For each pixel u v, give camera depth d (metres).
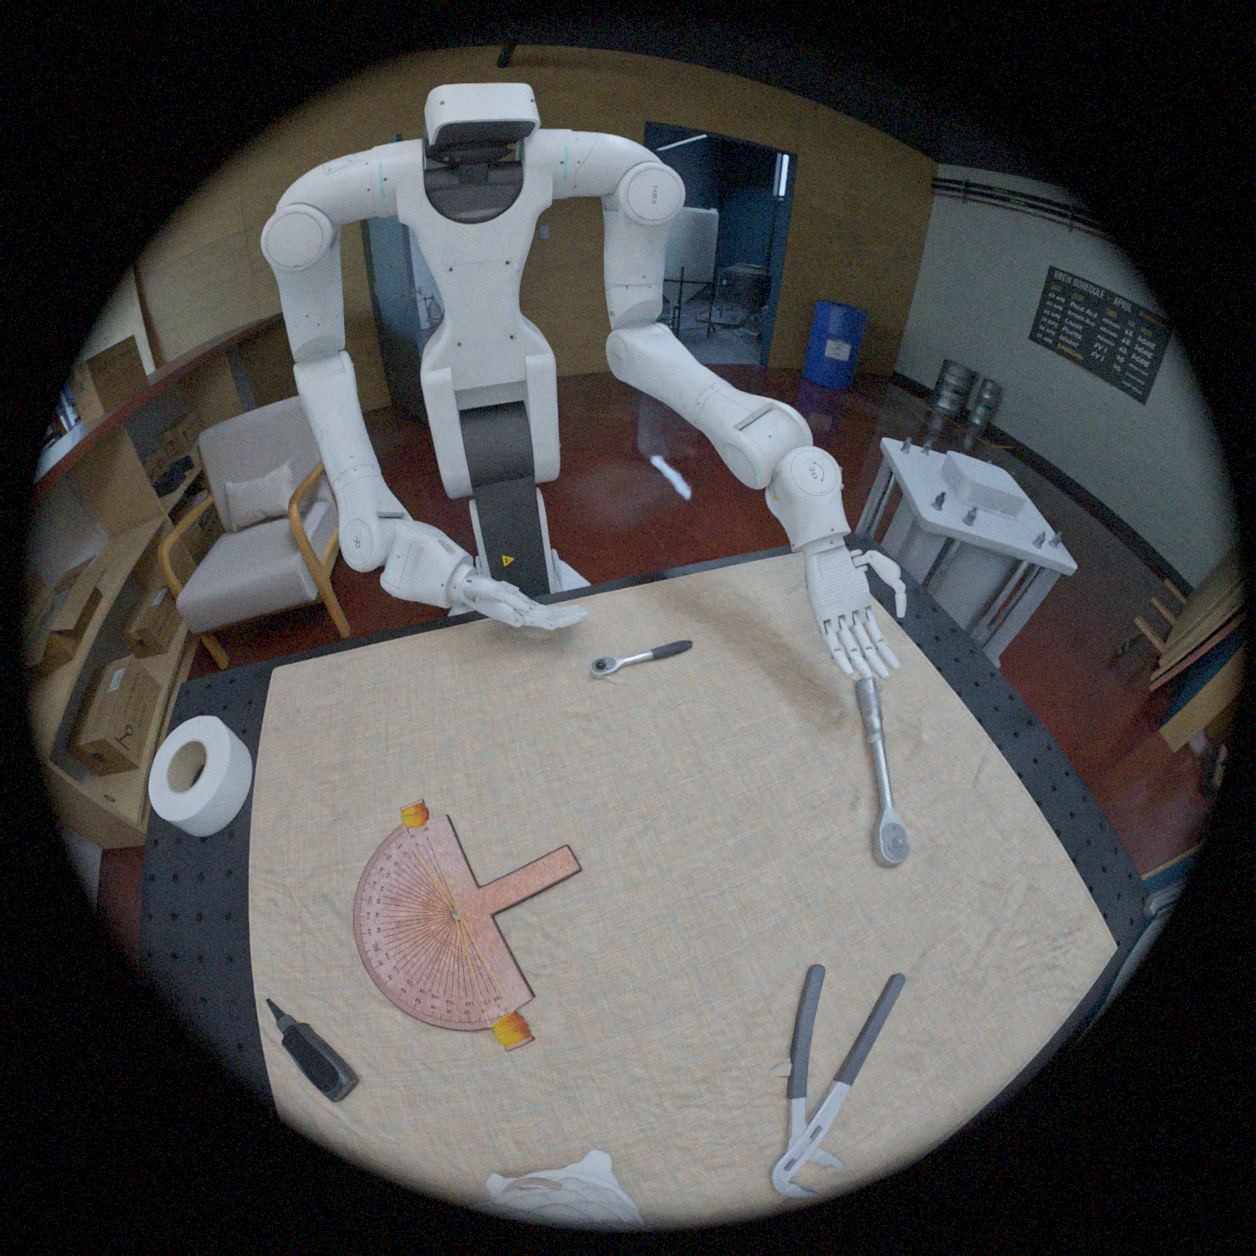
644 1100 0.257
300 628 1.605
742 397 0.542
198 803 0.356
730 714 0.556
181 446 1.636
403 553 0.549
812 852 0.431
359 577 1.834
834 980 0.333
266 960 0.295
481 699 0.557
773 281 3.881
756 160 5.428
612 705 0.560
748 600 0.704
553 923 0.377
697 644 0.636
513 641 0.627
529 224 0.431
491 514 0.739
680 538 2.090
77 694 0.879
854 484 2.614
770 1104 0.248
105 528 1.129
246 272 2.065
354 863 0.394
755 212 6.120
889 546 1.036
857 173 2.971
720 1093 0.261
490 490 0.715
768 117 2.433
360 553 0.550
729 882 0.411
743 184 6.016
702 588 0.719
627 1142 0.225
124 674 0.972
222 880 0.343
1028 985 0.282
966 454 3.326
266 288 2.247
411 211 0.365
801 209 3.227
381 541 0.548
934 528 0.767
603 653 0.619
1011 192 2.312
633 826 0.453
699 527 2.161
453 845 0.415
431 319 5.345
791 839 0.443
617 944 0.366
